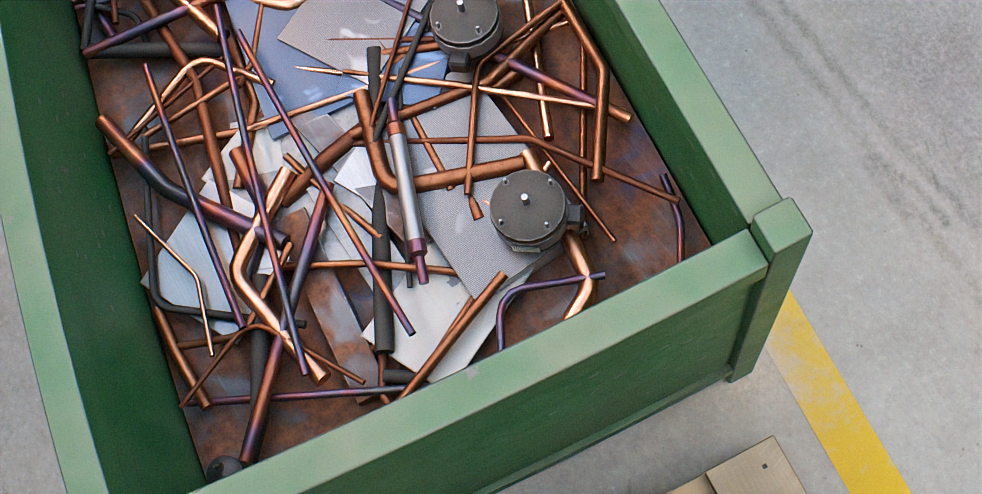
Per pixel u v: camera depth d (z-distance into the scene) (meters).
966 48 1.687
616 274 1.145
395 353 1.078
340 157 1.194
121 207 1.194
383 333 1.074
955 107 1.633
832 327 1.459
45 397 0.811
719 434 1.385
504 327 1.075
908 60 1.679
